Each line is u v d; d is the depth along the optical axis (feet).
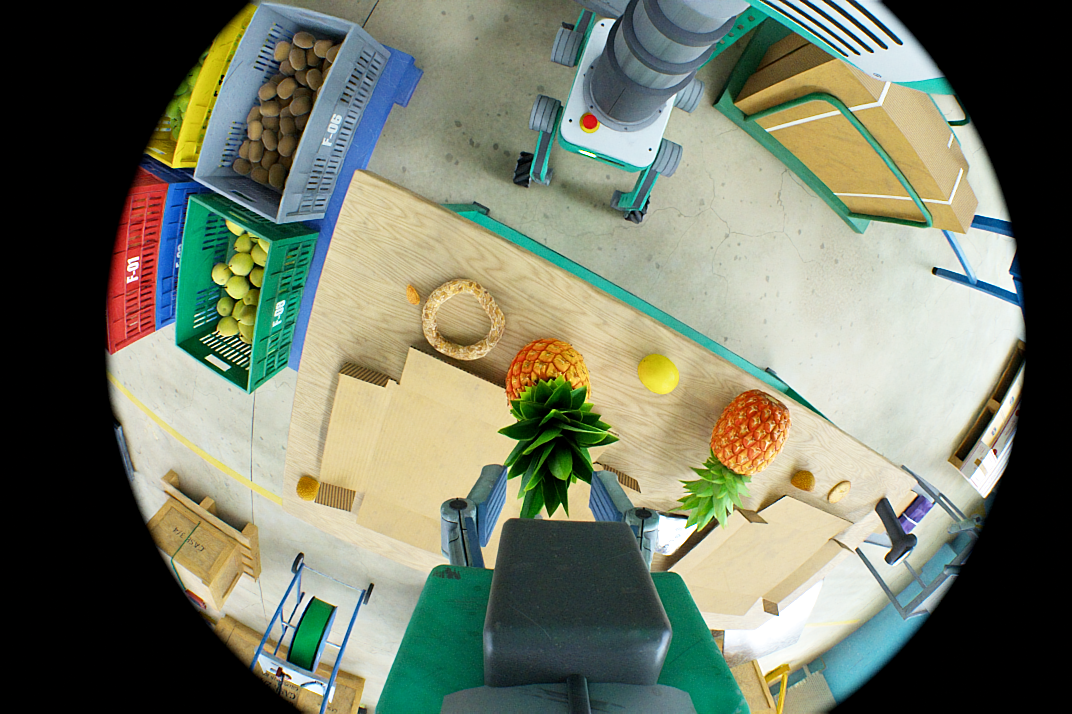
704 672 0.175
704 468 2.014
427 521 2.042
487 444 1.844
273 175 2.665
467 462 1.884
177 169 2.592
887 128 2.029
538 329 1.634
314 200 2.941
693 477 2.036
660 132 2.427
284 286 3.120
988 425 5.402
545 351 1.378
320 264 3.448
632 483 1.855
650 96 1.705
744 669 7.026
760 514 2.207
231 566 5.153
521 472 1.017
